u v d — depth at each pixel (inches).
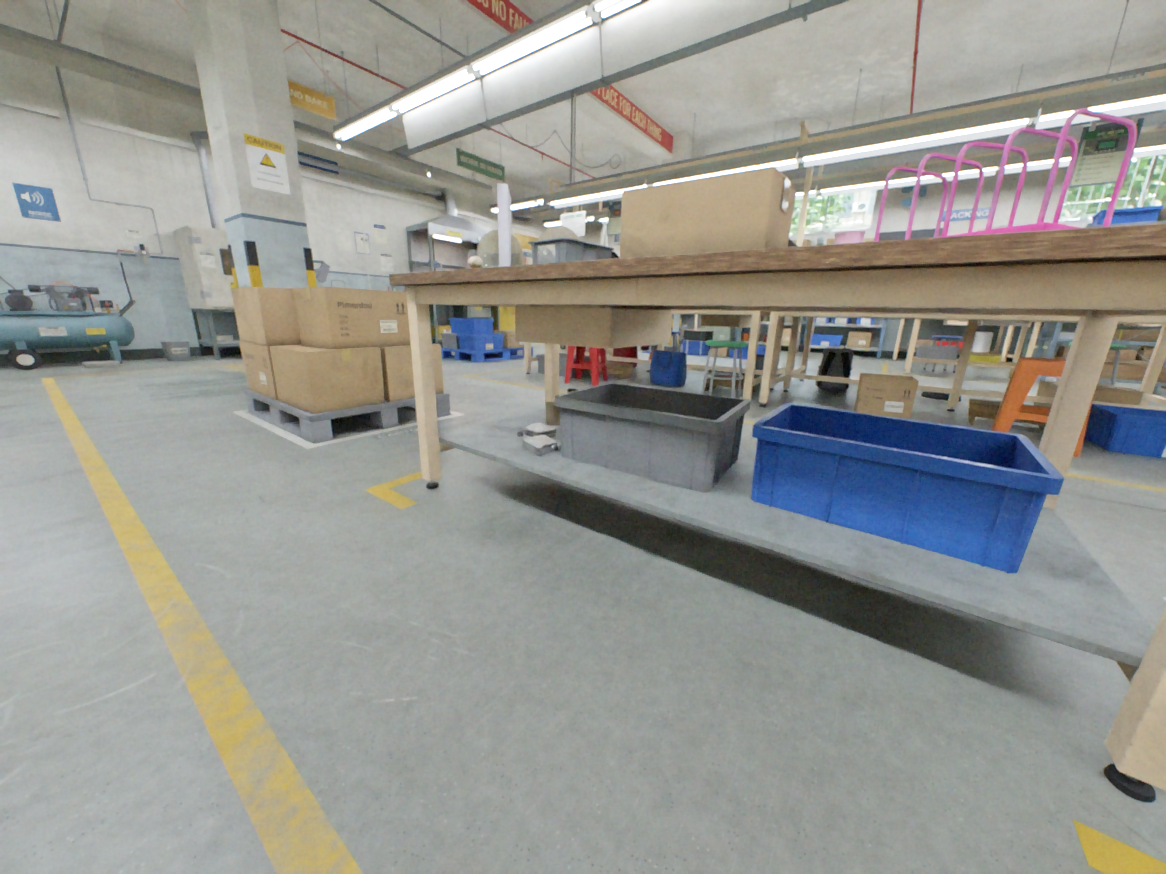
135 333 191.21
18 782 22.00
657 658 31.13
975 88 195.48
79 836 19.84
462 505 54.93
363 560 42.42
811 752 24.58
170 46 177.13
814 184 142.15
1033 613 25.96
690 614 35.80
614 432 47.22
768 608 36.75
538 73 127.57
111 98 174.09
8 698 26.67
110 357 181.42
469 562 42.50
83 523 48.18
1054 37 158.99
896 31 158.32
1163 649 21.14
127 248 184.86
